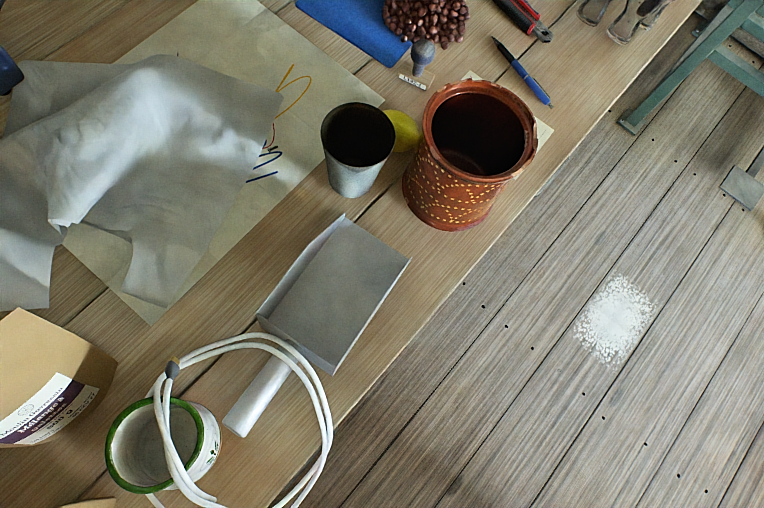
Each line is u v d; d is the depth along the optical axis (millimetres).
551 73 752
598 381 1529
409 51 737
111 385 552
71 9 698
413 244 641
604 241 1683
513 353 1529
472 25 765
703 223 1746
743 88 1958
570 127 725
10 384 407
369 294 613
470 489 1393
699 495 1455
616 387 1529
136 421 485
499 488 1403
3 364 392
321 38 728
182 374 563
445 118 609
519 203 676
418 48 658
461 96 575
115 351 563
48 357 423
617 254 1673
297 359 535
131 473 469
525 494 1405
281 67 703
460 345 1518
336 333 594
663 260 1683
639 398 1526
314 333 591
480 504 1384
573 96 743
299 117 681
